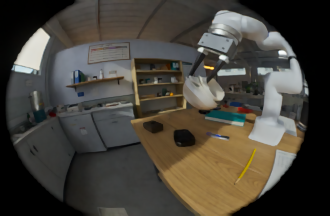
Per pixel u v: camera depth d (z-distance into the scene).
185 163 0.186
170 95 2.018
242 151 0.165
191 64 2.295
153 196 0.471
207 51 0.166
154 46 1.821
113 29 1.803
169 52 1.995
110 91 1.717
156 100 2.113
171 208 0.275
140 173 0.854
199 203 0.053
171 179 0.137
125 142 1.423
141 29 2.122
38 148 0.284
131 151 1.357
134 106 1.969
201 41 0.143
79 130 1.074
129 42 1.570
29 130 0.276
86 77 1.453
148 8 0.968
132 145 1.546
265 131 0.152
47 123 0.600
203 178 0.122
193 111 0.648
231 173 0.107
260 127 0.176
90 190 0.399
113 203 0.294
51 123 0.701
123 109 1.317
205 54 0.174
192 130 0.367
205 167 0.156
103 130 1.250
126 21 1.490
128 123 1.385
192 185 0.109
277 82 0.102
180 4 0.744
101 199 0.308
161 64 1.975
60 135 0.830
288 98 0.589
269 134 0.135
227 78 7.452
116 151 1.341
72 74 1.120
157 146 0.280
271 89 0.134
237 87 6.703
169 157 0.219
